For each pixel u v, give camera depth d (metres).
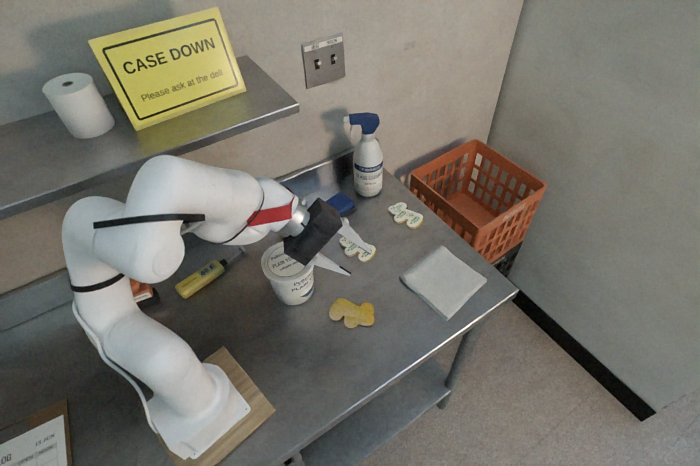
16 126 0.697
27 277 0.905
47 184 0.596
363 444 1.372
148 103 0.680
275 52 0.913
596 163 1.313
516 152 1.579
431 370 1.544
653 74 1.066
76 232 0.509
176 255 0.514
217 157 0.996
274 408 0.800
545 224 1.613
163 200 0.478
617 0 1.062
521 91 1.437
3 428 0.785
